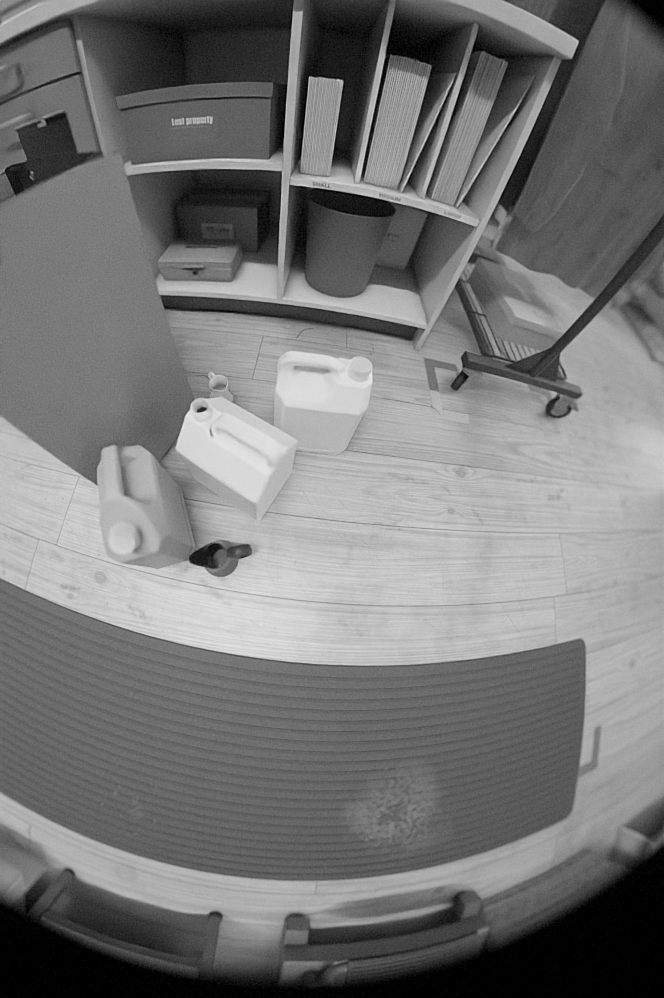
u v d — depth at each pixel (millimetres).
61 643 454
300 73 344
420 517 668
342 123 698
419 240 917
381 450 747
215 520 632
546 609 559
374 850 283
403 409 815
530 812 286
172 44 424
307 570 597
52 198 199
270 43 475
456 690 472
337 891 225
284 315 948
